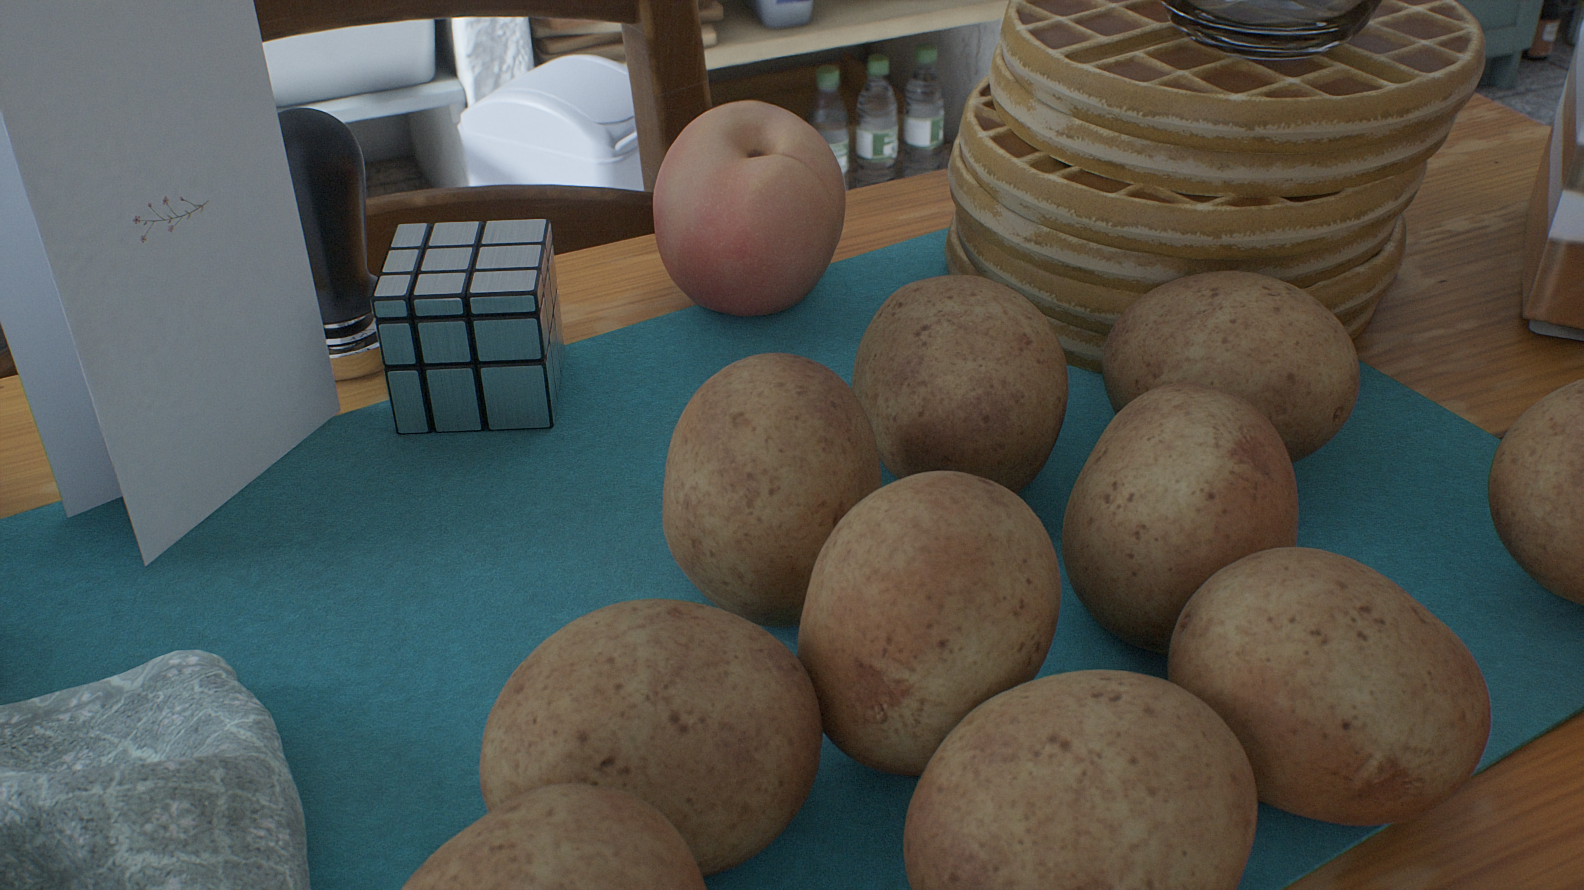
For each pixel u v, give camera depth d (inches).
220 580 19.70
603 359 23.94
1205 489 16.84
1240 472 16.97
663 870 12.54
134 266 18.63
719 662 14.84
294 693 17.99
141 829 14.14
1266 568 15.32
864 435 17.48
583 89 73.91
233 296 20.28
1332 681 14.47
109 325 18.49
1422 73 21.30
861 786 16.69
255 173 20.14
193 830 14.38
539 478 21.40
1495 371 23.45
